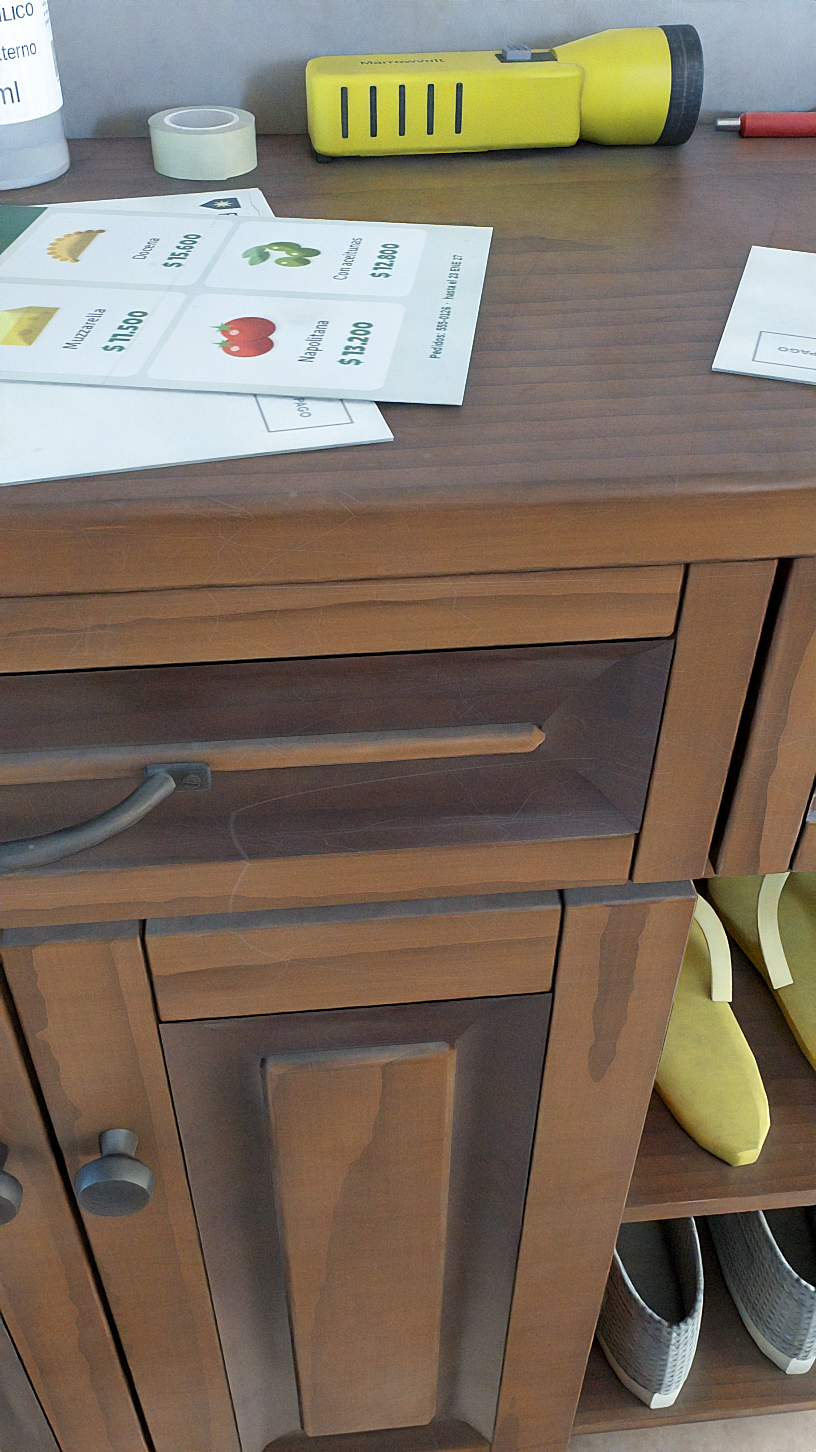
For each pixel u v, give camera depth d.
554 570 0.353
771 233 0.470
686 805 0.418
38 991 0.446
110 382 0.363
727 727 0.397
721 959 0.725
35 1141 0.507
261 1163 0.551
